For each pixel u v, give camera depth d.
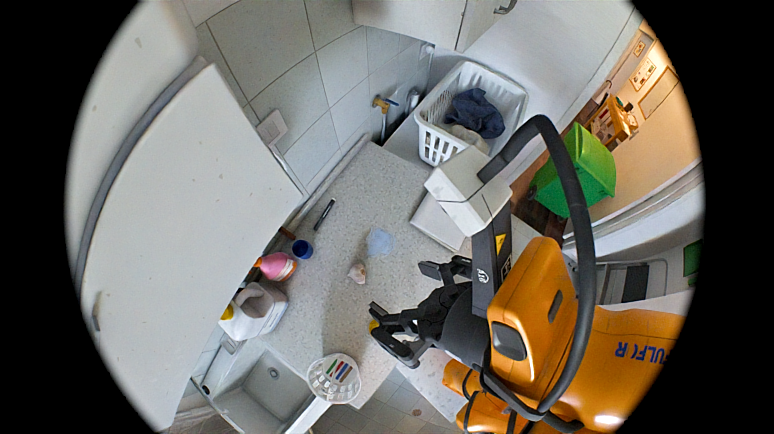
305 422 0.520
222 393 0.570
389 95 0.872
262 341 0.643
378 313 0.234
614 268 1.083
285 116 0.461
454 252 0.731
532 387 0.077
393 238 0.762
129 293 0.051
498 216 0.099
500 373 0.096
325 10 0.337
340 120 0.679
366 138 0.885
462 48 0.361
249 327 0.458
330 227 0.774
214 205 0.100
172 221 0.075
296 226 0.763
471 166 0.103
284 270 0.635
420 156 0.929
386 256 0.739
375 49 0.586
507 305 0.085
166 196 0.067
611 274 1.193
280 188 0.152
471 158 0.105
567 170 0.055
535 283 0.087
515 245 1.651
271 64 0.334
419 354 0.167
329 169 0.801
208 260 0.111
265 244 0.169
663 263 0.588
